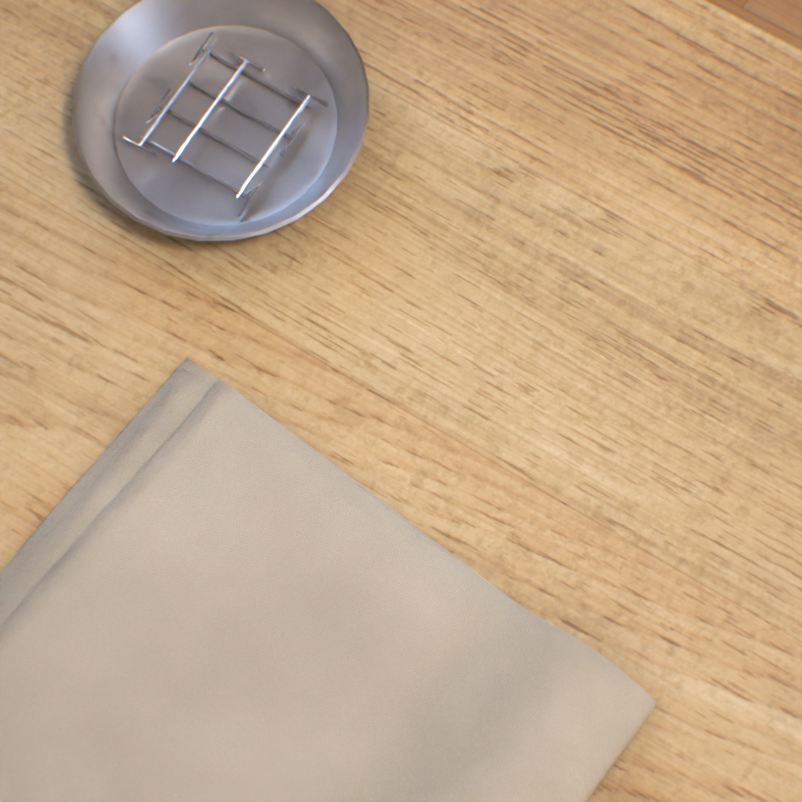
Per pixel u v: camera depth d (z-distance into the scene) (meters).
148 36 0.644
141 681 0.576
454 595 0.582
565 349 0.614
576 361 0.613
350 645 0.578
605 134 0.639
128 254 0.628
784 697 0.576
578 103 0.643
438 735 0.564
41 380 0.614
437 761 0.558
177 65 0.647
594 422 0.606
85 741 0.570
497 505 0.597
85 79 0.629
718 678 0.578
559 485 0.599
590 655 0.557
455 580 0.584
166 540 0.590
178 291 0.623
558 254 0.625
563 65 0.648
